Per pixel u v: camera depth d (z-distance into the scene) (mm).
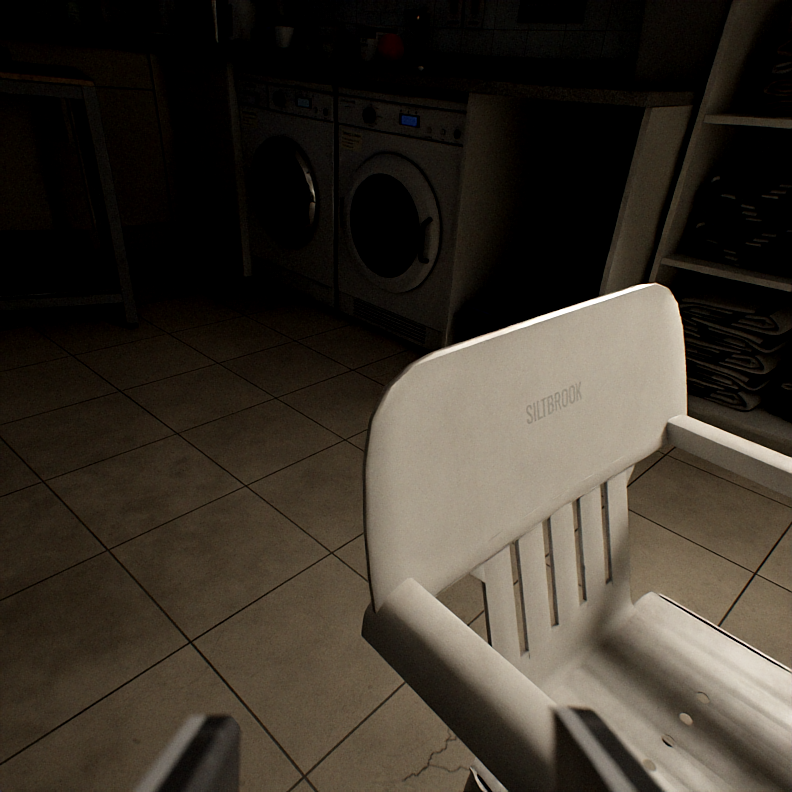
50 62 2624
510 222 2230
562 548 619
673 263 1810
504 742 377
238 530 1419
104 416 1814
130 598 1237
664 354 695
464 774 981
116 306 2557
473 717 391
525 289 2343
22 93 1940
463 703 397
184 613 1210
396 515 454
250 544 1382
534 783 363
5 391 1905
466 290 2190
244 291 2831
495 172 2059
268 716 1040
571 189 2351
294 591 1270
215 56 2572
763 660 685
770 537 1537
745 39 1648
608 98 1563
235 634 1174
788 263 1692
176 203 3178
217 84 2686
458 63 2504
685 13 1749
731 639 707
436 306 2240
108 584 1266
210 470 1613
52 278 2270
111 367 2085
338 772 971
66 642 1148
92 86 2004
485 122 1931
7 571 1288
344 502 1529
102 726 1018
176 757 99
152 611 1212
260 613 1218
